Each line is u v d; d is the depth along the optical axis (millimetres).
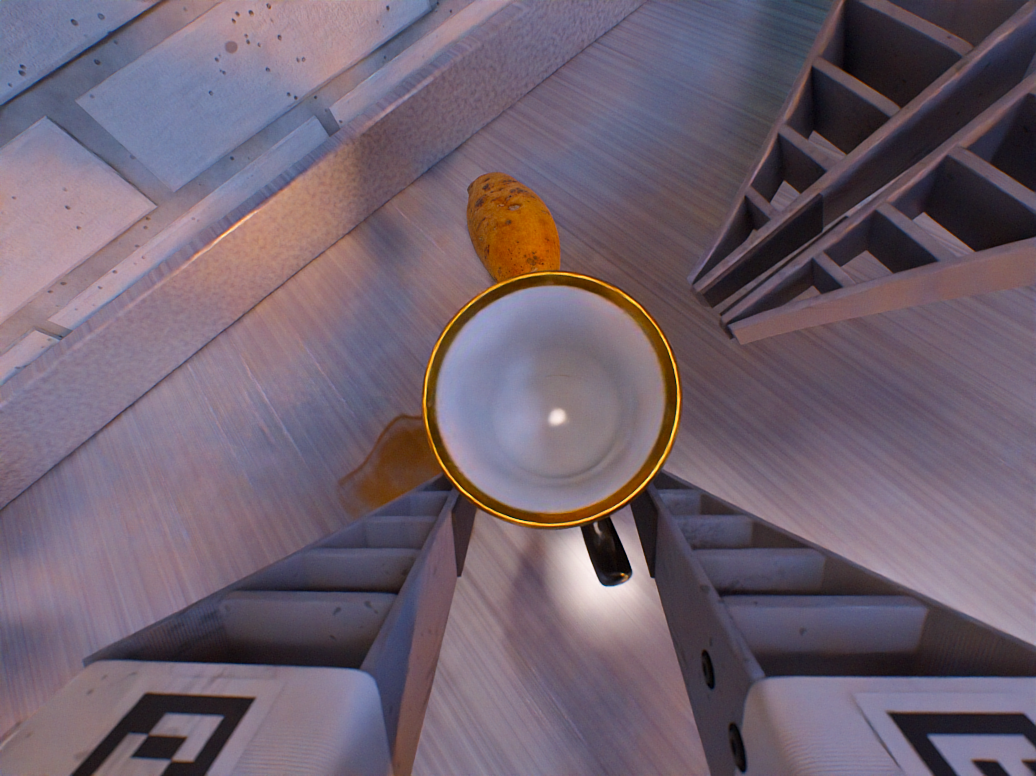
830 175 84
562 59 373
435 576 80
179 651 63
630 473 95
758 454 227
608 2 365
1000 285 79
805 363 240
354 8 275
